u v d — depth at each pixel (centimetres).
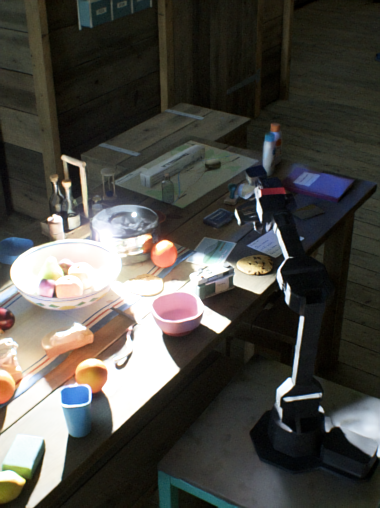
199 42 435.3
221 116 394.0
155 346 186.8
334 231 239.3
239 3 458.8
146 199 253.7
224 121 388.0
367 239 378.4
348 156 463.5
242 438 180.5
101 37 371.7
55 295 204.2
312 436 171.6
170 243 215.2
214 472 171.6
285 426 172.3
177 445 178.9
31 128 369.2
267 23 504.2
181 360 182.1
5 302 203.5
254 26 481.5
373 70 604.4
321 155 465.3
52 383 175.6
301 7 782.4
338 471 170.0
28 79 355.2
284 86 543.5
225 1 445.2
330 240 266.8
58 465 154.0
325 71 603.3
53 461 155.0
